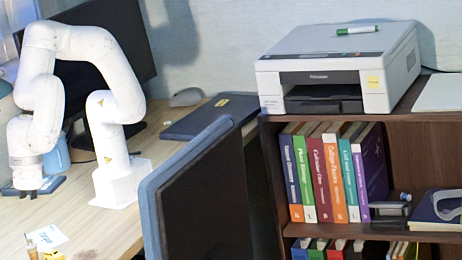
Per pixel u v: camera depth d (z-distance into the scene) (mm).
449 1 2948
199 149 2488
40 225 2533
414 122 3059
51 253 2319
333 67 2750
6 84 2403
